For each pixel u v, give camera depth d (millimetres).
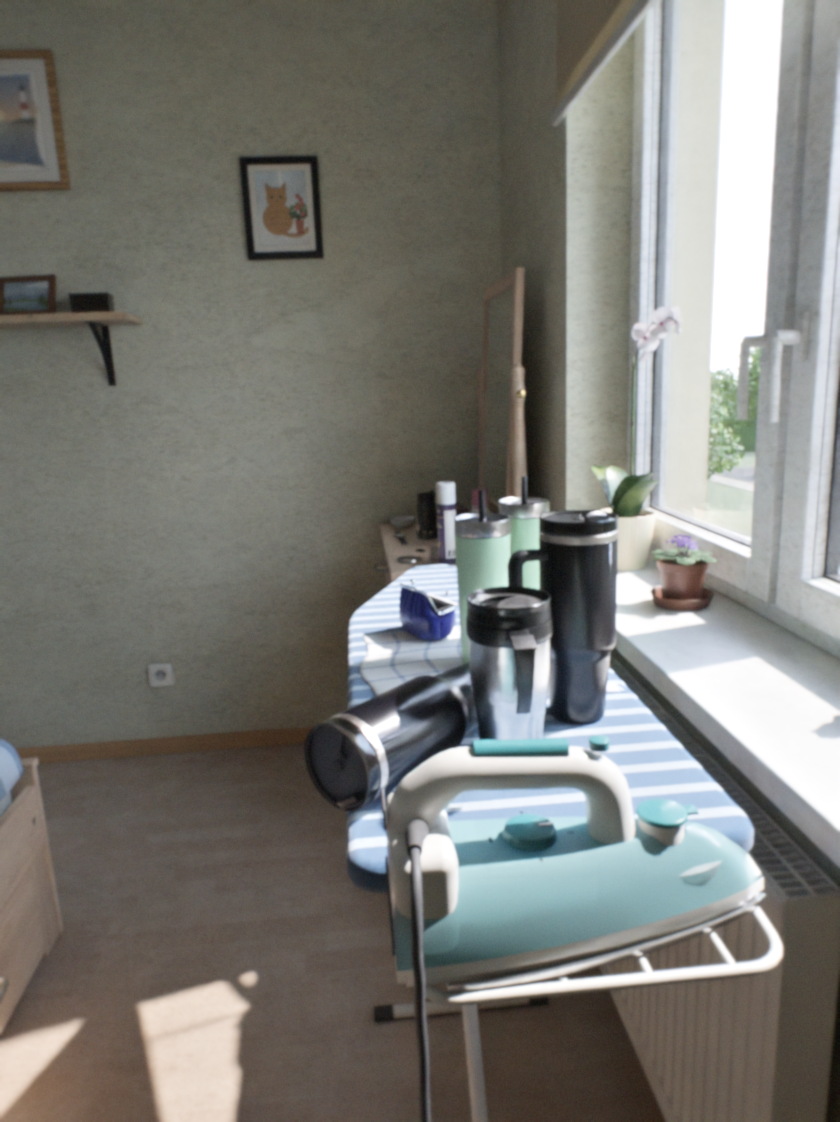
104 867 2160
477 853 560
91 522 2637
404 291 2559
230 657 2785
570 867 548
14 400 2529
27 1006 1676
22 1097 1457
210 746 2839
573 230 1811
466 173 2496
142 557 2678
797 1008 854
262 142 2424
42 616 2693
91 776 2683
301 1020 1608
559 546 837
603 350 1879
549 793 745
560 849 561
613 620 864
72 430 2565
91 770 2726
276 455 2641
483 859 553
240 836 2283
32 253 2437
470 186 2506
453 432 2676
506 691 751
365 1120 1383
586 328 1864
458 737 796
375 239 2516
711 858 579
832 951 841
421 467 2693
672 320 1532
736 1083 962
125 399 2558
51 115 2340
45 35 2310
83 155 2389
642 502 1681
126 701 2787
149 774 2679
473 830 590
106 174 2406
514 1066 1479
